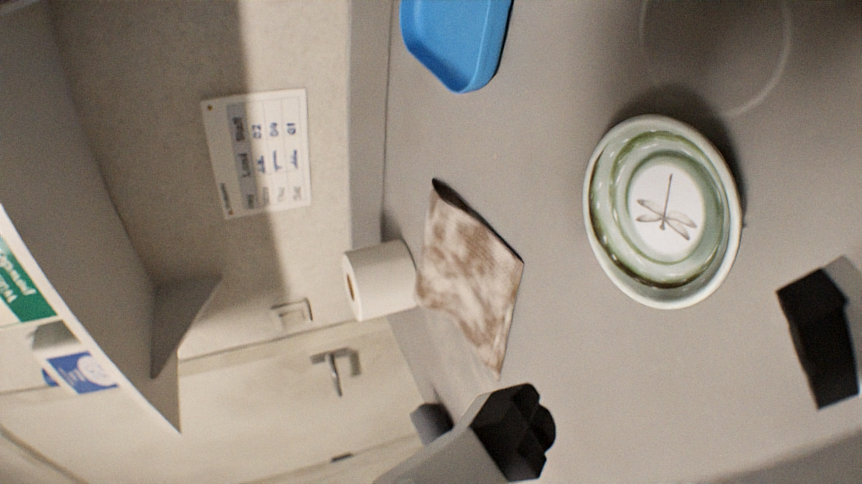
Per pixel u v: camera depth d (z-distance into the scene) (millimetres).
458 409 552
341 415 1271
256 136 548
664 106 178
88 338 362
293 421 1176
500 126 322
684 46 157
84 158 418
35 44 286
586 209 218
